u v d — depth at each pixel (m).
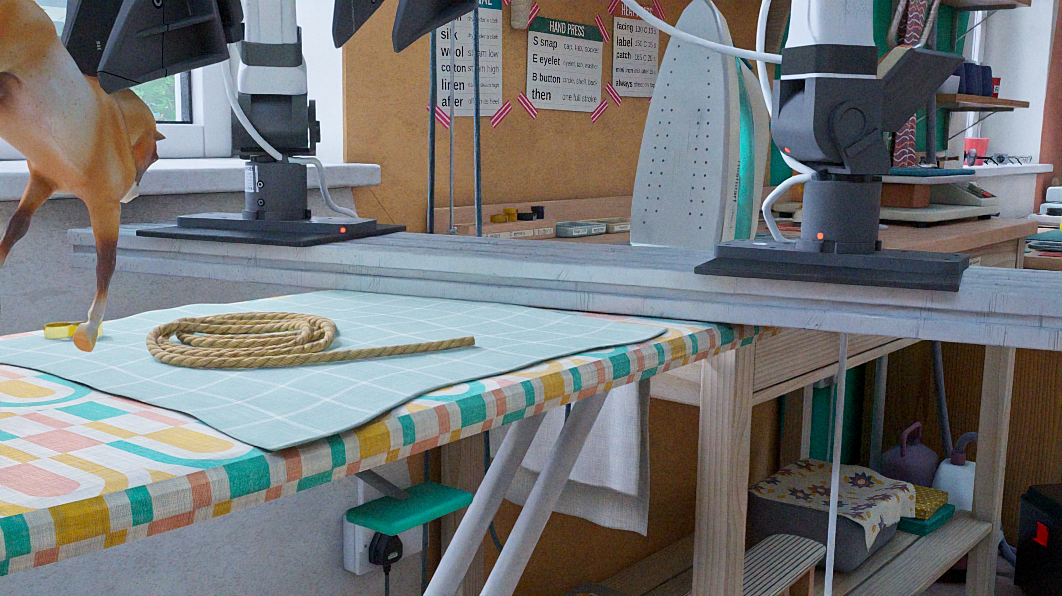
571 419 1.012
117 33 0.548
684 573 2.073
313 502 1.539
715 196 1.080
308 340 0.745
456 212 1.678
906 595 1.991
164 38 0.578
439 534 1.756
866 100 0.861
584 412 1.013
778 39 2.399
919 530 2.288
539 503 0.971
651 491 2.256
